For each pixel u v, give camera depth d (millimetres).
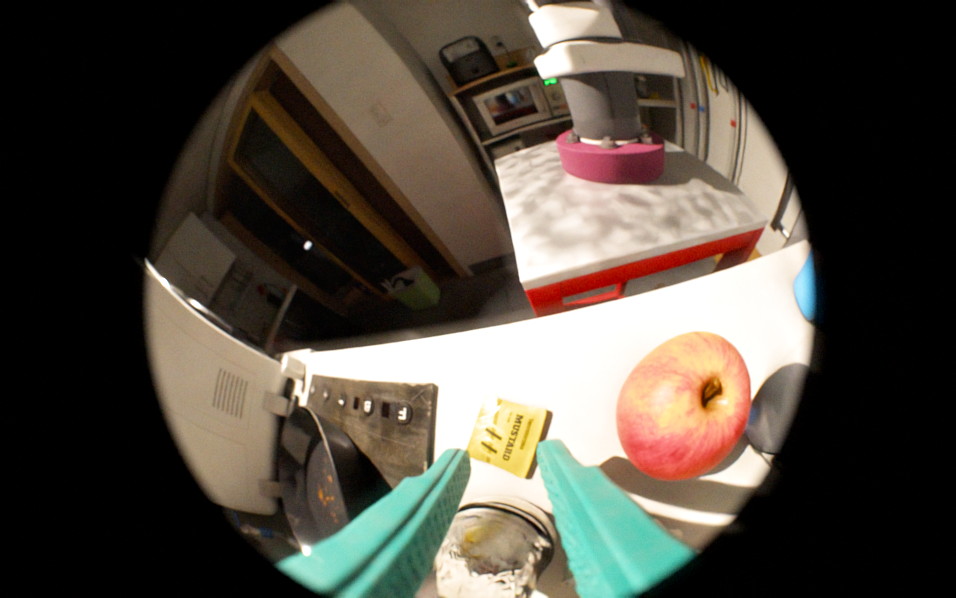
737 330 58
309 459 156
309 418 168
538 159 300
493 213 1038
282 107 356
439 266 1656
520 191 258
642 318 108
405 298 1414
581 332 126
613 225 158
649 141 130
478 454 106
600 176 188
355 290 2460
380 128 597
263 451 184
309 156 628
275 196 791
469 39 351
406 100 503
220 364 164
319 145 679
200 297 454
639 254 137
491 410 120
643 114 669
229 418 139
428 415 137
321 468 140
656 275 845
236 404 173
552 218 199
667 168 156
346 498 75
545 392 116
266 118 302
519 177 285
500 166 348
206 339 140
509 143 850
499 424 112
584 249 160
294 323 1154
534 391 120
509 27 352
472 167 839
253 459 146
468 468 66
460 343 167
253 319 1072
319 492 119
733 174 267
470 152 902
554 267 165
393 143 673
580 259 157
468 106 886
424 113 568
